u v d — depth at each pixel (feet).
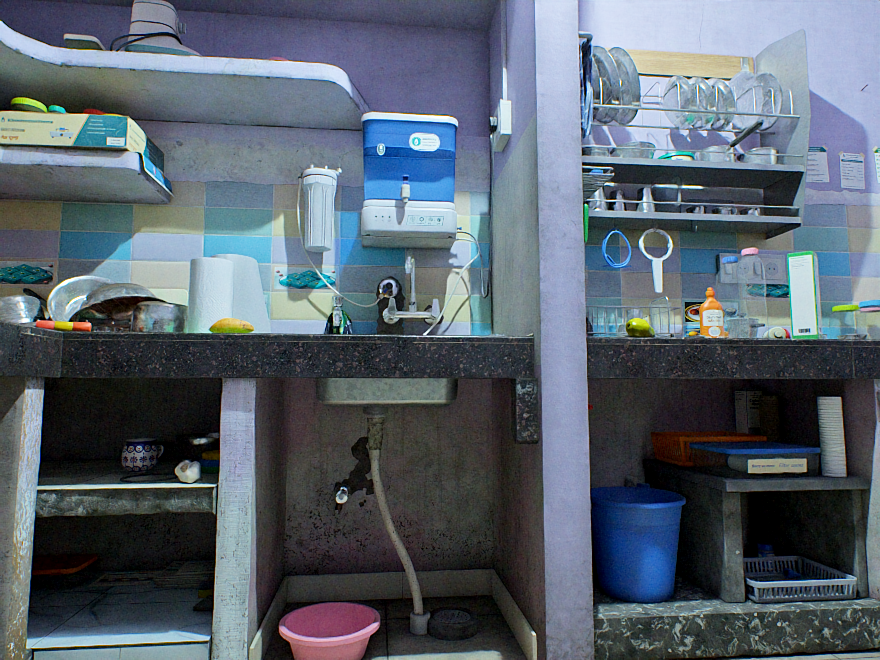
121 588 5.711
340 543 6.554
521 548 5.435
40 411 4.460
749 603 5.312
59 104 6.429
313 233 6.479
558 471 4.766
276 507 5.892
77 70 5.811
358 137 7.050
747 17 7.796
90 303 5.348
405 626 5.760
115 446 6.398
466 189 7.090
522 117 5.581
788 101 7.074
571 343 4.887
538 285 4.956
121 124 5.738
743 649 5.067
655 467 6.666
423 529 6.665
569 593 4.676
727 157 6.872
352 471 6.641
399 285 6.883
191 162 6.799
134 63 5.793
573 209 5.009
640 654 4.961
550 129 5.060
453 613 5.851
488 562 6.710
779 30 7.829
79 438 6.368
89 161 5.719
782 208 7.159
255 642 4.759
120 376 4.660
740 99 7.157
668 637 5.004
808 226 7.555
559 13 5.180
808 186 7.642
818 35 7.886
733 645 5.062
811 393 6.236
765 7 7.841
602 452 6.985
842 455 5.593
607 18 7.569
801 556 6.117
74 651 4.423
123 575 6.079
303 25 7.115
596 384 7.058
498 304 6.599
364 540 6.585
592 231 7.216
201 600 5.290
